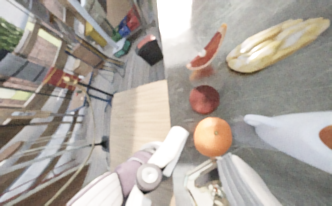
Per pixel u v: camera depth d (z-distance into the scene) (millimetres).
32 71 2098
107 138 1687
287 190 107
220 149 101
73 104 1247
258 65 127
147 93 447
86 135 2245
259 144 116
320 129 75
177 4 286
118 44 2047
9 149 1664
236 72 150
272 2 160
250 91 134
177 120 187
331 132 82
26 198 835
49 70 2129
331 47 123
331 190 102
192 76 194
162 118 382
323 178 103
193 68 177
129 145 427
